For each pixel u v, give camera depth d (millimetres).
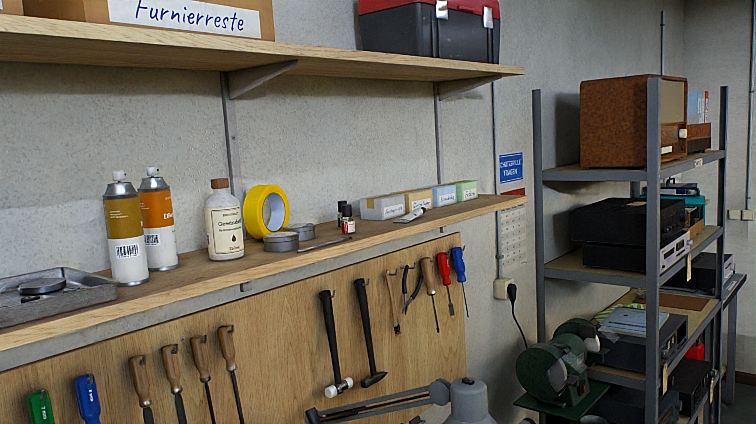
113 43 770
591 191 2737
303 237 1157
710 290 3123
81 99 964
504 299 2038
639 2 3147
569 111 2497
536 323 2344
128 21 787
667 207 2185
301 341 1337
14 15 665
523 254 2220
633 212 2120
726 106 2824
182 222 1116
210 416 1159
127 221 855
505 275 2124
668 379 2471
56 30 699
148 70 1050
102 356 988
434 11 1336
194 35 840
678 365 2844
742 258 3855
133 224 861
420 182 1698
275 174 1284
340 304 1431
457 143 1839
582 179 2144
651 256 2025
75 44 762
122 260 858
